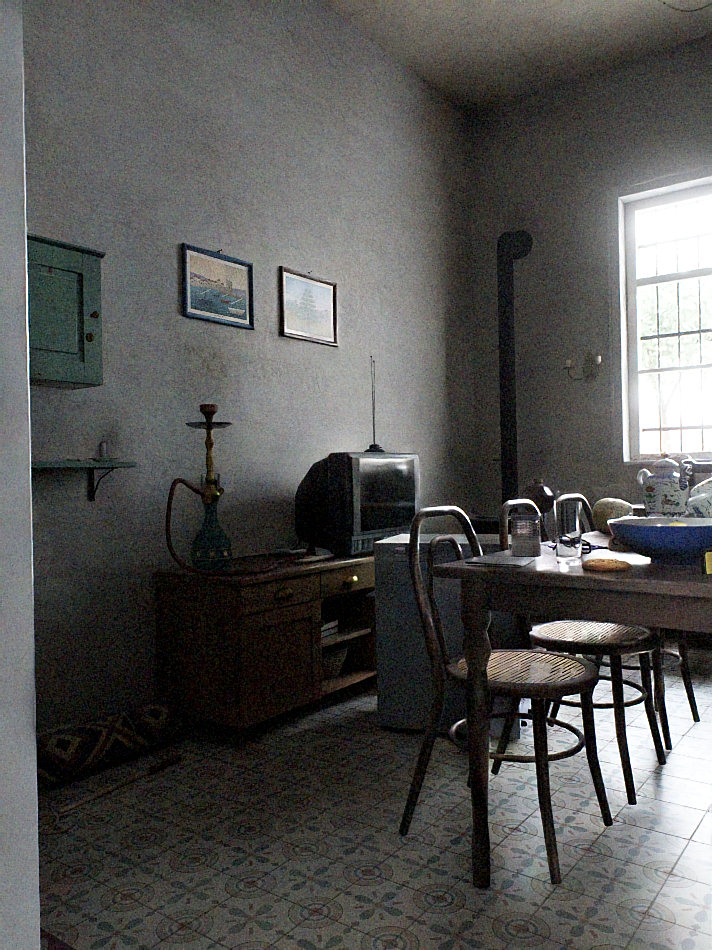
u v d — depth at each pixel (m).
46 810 2.233
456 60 4.427
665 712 2.597
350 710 3.119
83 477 2.699
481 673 1.768
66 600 2.637
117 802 2.278
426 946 1.556
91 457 2.727
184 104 3.107
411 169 4.517
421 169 4.609
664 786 2.313
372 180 4.186
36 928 0.317
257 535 3.407
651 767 2.461
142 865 1.905
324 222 3.836
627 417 4.572
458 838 2.012
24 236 0.318
